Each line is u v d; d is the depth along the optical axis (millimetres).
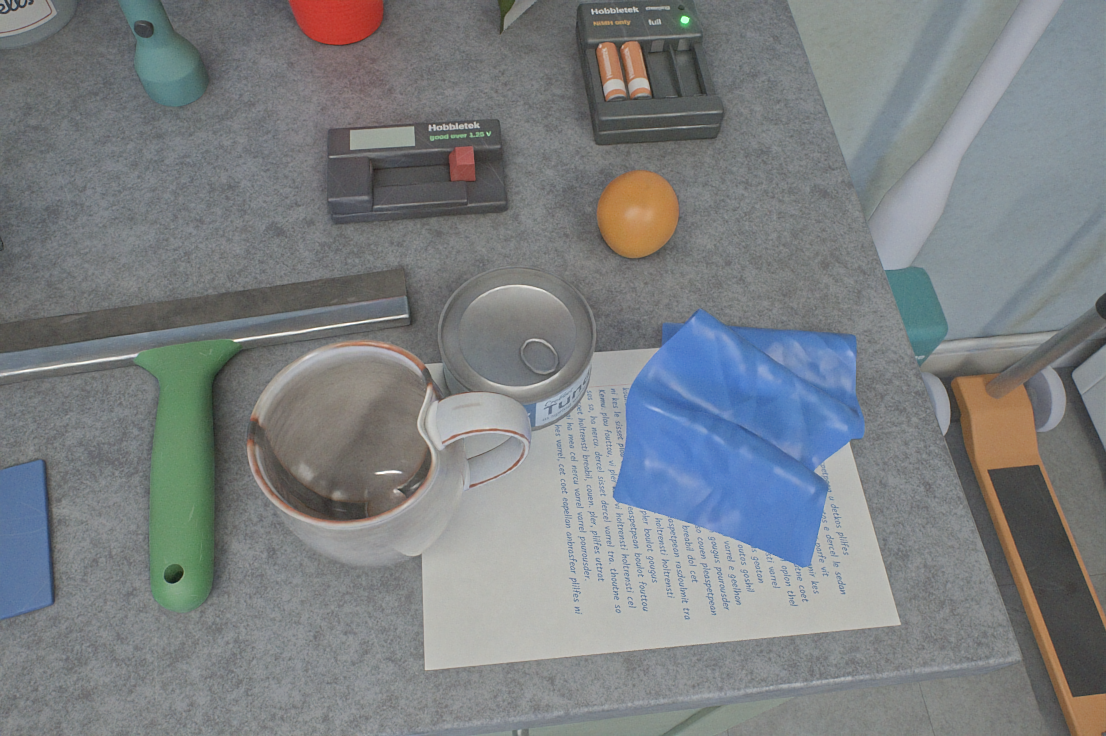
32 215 529
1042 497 1358
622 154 567
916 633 426
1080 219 1164
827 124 586
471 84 593
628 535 444
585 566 436
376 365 389
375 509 439
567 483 457
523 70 601
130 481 450
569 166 561
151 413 469
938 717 1269
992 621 430
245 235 527
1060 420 1420
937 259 1212
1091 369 1458
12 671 404
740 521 440
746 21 632
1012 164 1040
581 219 541
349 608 423
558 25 624
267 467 362
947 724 1265
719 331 442
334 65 597
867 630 426
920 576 439
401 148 532
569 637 419
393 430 436
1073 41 873
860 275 527
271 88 585
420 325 500
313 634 416
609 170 560
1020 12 713
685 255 530
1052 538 1326
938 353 1458
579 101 589
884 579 438
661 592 431
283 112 575
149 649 411
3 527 432
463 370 448
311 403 398
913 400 487
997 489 1362
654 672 413
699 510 448
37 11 580
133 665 407
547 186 552
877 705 1275
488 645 416
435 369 487
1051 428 1433
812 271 528
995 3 818
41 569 423
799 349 481
